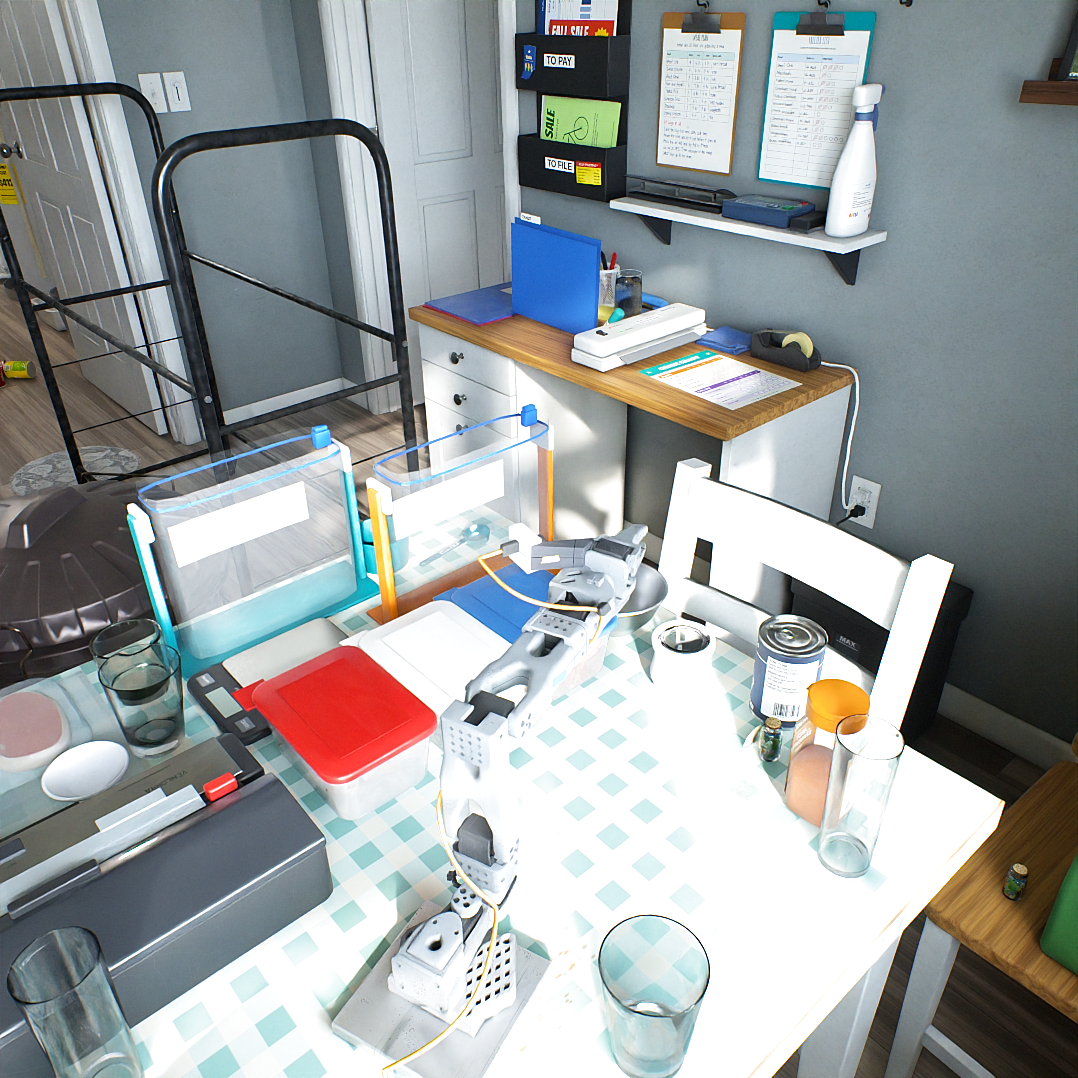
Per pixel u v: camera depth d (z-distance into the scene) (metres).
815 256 2.004
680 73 2.086
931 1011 1.295
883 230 1.868
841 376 1.970
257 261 3.463
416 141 3.358
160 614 1.143
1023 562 1.894
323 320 3.737
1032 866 1.250
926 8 1.667
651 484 2.663
